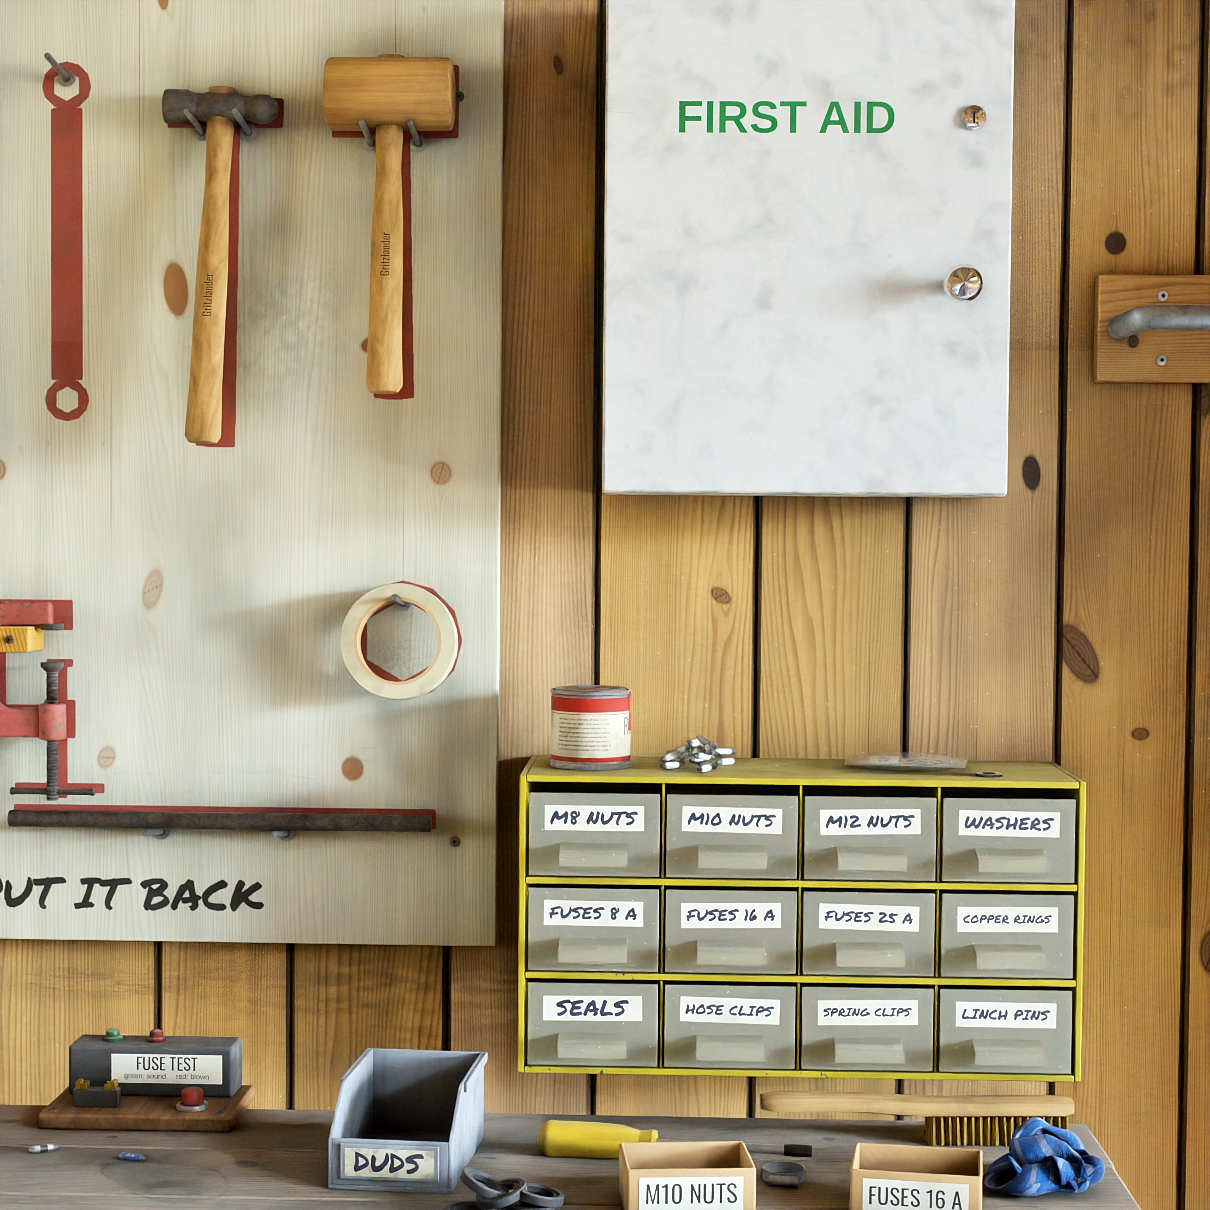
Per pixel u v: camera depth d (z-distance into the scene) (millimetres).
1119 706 2076
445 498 2046
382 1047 2111
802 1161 1822
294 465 2050
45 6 2040
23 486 2059
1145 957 2085
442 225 2036
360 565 2052
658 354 1924
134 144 2043
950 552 2073
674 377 1924
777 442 1924
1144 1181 2093
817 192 1914
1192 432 2065
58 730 2033
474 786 2057
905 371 1917
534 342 2079
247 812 2064
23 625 2034
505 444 2084
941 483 1920
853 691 2081
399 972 2108
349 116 1978
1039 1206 1707
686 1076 2103
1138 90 2052
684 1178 1663
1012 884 1919
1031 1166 1731
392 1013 2110
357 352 2044
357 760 2059
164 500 2055
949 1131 1869
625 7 1913
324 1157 1821
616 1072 1937
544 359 2079
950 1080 2093
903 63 1907
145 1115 1894
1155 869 2081
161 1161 1805
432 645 2053
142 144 2042
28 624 2033
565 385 2080
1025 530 2070
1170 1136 2091
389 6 2030
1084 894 2084
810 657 2081
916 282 1914
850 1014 1926
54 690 2037
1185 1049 2089
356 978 2109
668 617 2086
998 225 1909
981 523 2071
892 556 2075
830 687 2082
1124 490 2067
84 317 2051
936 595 2075
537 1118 1945
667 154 1917
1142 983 2086
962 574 2073
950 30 1904
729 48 1911
